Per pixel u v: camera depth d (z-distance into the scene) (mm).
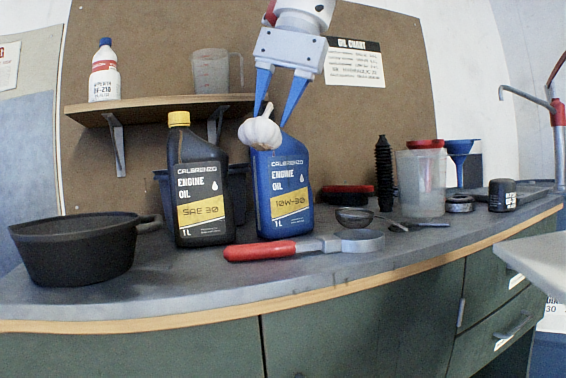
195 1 892
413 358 488
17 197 751
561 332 828
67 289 354
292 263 448
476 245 502
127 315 328
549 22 1111
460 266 510
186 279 405
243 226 747
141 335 349
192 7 891
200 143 564
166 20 869
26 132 755
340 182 1064
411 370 490
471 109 1302
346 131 1065
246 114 896
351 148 1073
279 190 589
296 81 467
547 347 849
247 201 969
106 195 841
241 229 714
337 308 430
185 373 366
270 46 469
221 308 364
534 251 258
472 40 1319
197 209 565
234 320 385
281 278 391
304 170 618
